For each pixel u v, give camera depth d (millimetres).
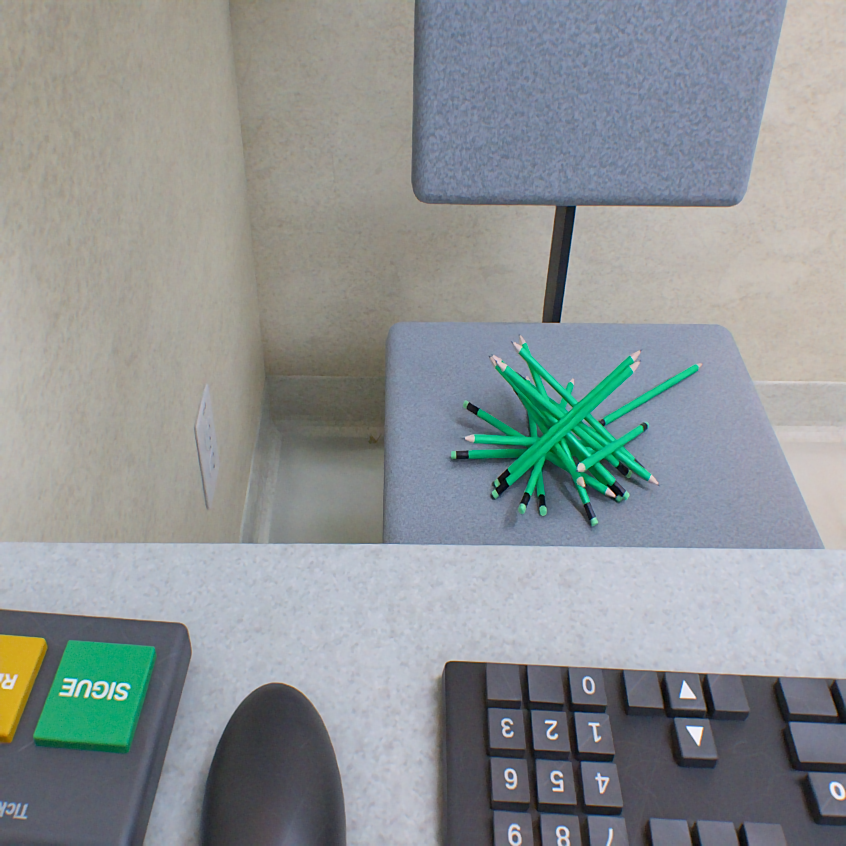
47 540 578
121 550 429
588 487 860
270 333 1517
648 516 836
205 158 1058
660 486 848
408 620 405
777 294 1488
